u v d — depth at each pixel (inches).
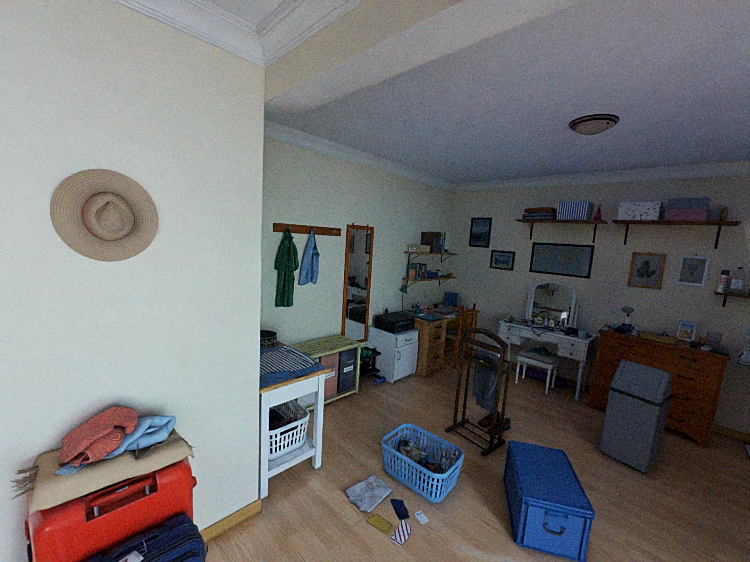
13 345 45.79
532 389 159.49
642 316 144.28
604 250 153.11
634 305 146.12
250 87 64.50
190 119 57.82
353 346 137.88
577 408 142.78
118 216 49.44
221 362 68.05
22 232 44.93
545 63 65.80
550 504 71.69
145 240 55.16
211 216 62.67
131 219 50.28
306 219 131.38
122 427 50.66
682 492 94.64
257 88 65.51
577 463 105.33
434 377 166.49
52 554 42.35
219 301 66.03
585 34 56.04
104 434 48.02
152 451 51.92
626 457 105.34
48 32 43.96
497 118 96.01
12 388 46.28
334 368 133.01
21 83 42.88
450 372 174.31
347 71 51.70
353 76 53.20
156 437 53.30
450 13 37.02
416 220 183.43
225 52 60.33
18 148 43.55
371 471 95.98
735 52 57.50
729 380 125.97
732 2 46.35
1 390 45.50
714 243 127.11
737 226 122.47
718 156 115.52
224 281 66.20
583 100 80.68
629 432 104.55
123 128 51.30
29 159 44.43
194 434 66.03
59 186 46.29
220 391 68.75
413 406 135.73
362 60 48.20
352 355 139.55
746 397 122.91
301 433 93.57
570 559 71.33
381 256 166.63
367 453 103.98
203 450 67.81
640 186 142.44
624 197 146.67
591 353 155.03
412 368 165.51
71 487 43.56
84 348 51.59
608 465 105.19
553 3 34.36
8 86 42.10
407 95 84.83
